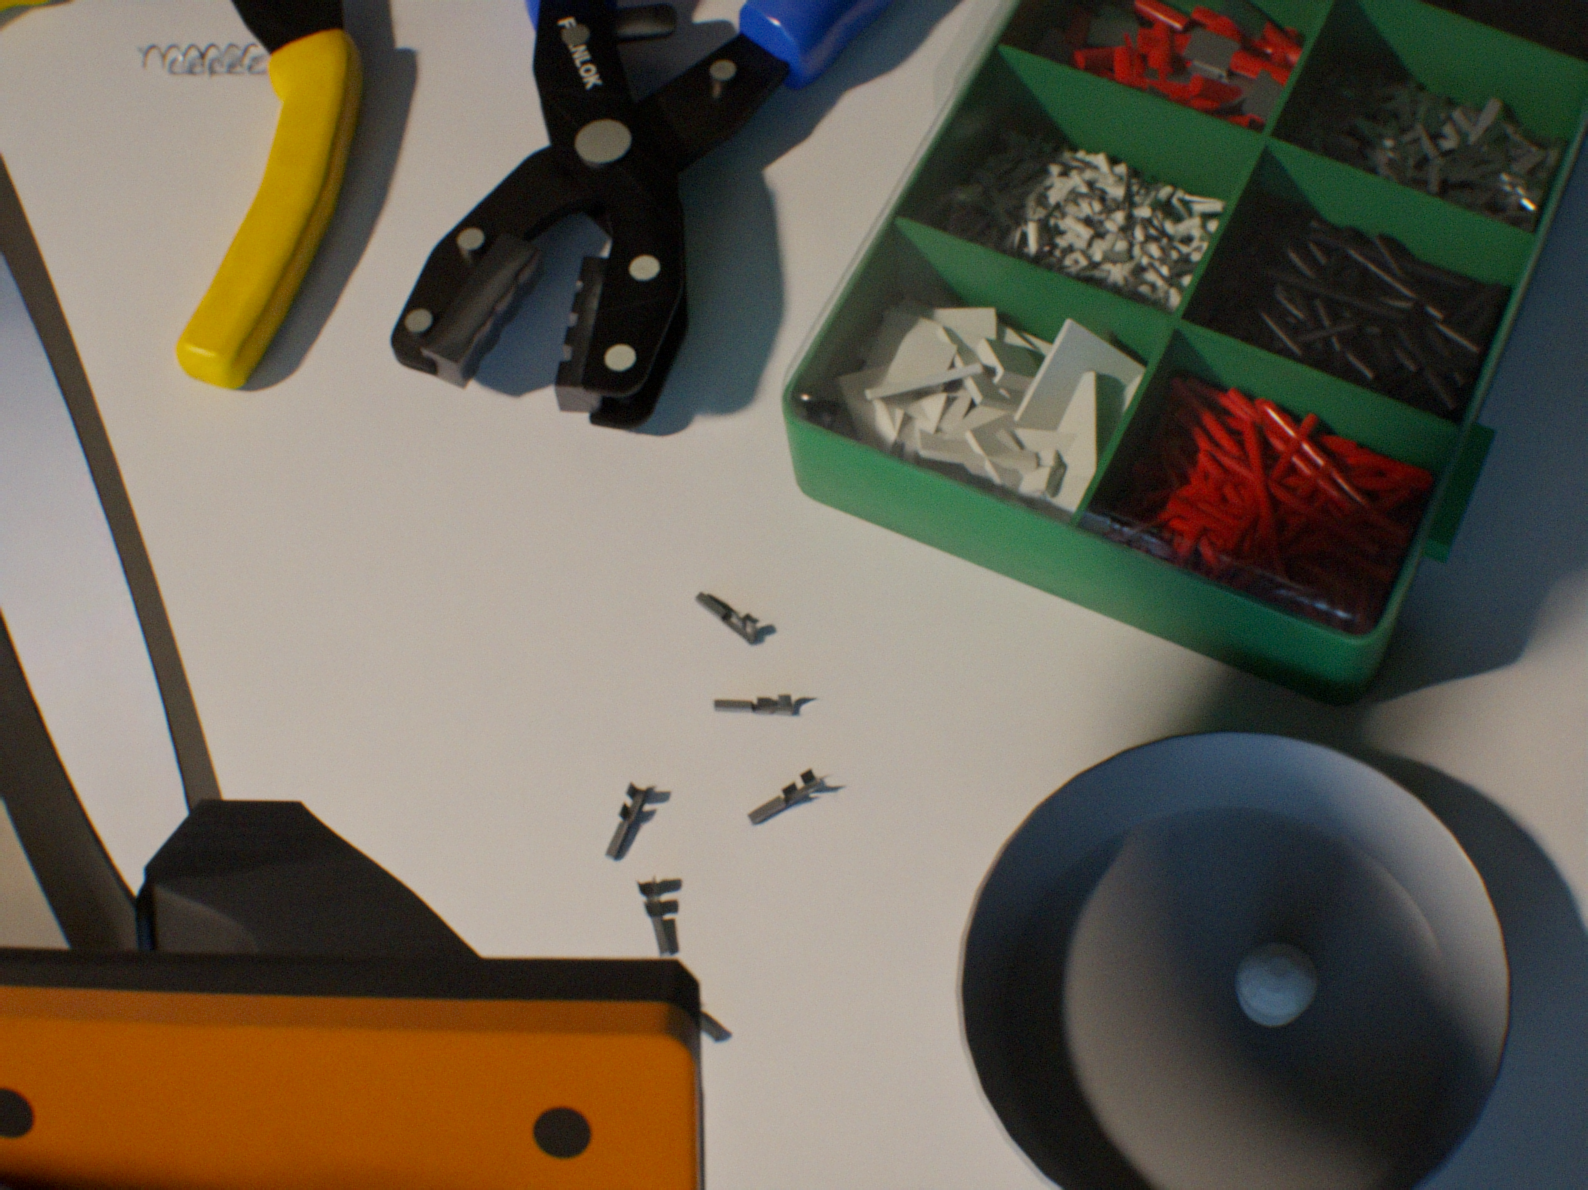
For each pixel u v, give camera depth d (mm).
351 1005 127
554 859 406
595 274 443
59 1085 125
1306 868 393
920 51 482
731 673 420
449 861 407
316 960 133
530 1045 124
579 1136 125
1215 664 414
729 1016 391
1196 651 412
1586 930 385
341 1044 124
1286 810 396
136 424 454
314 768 417
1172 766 392
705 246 463
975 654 418
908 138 472
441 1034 124
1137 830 397
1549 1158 367
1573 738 401
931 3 488
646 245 443
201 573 437
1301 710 408
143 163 484
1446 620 414
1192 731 408
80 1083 125
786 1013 390
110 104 493
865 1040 387
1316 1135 371
